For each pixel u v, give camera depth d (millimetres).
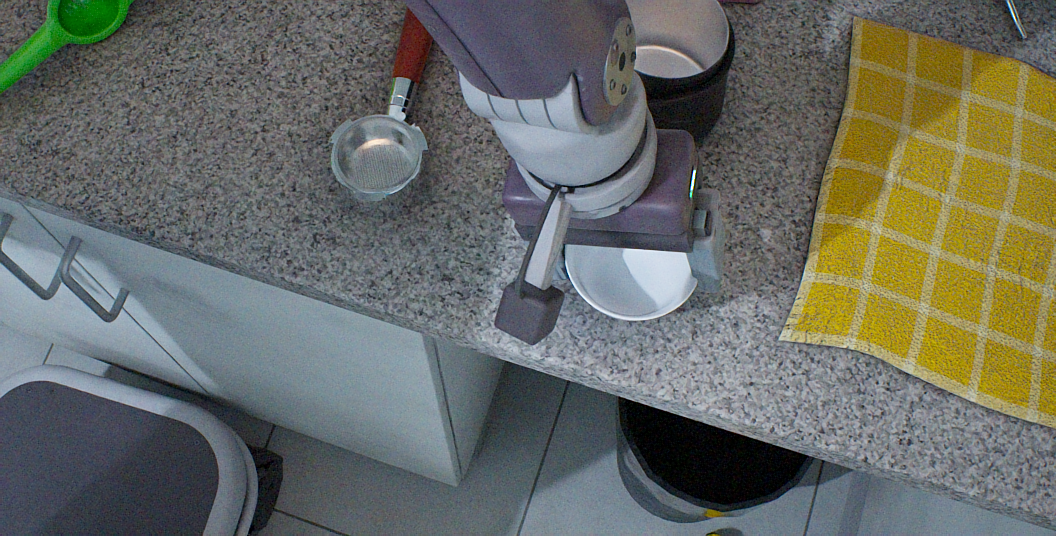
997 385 634
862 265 671
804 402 646
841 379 649
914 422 635
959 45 723
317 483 1559
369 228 711
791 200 695
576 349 670
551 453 1548
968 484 618
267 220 719
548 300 492
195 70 768
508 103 436
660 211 513
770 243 686
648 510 1489
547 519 1514
